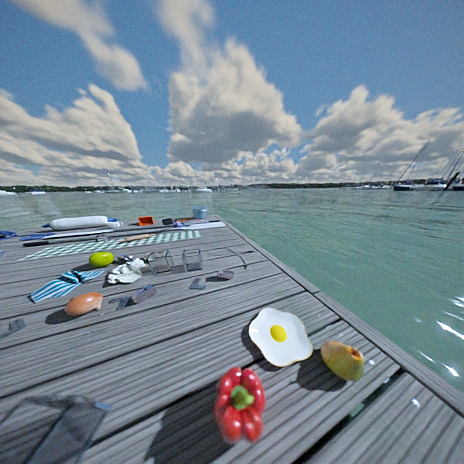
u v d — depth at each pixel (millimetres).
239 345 315
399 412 218
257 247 845
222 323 368
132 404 230
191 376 264
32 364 285
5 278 575
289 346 307
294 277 553
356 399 232
